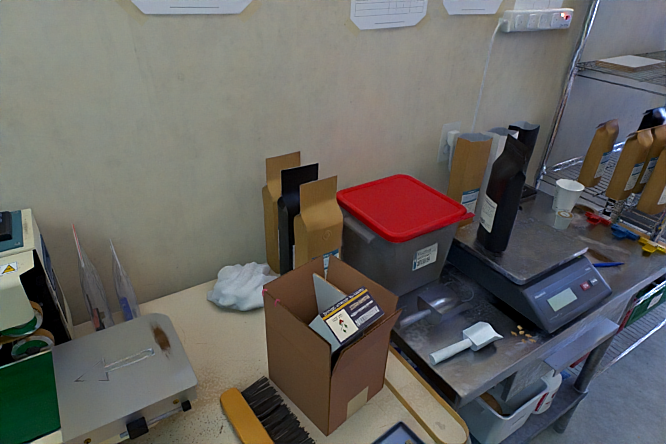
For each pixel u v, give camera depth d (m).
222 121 0.867
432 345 0.915
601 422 1.733
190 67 0.786
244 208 0.992
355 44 0.951
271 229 0.963
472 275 1.081
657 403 1.818
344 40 0.931
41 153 0.721
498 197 0.975
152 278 0.946
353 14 0.913
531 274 0.972
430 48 1.072
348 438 0.680
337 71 0.958
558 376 1.414
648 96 1.846
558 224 1.328
